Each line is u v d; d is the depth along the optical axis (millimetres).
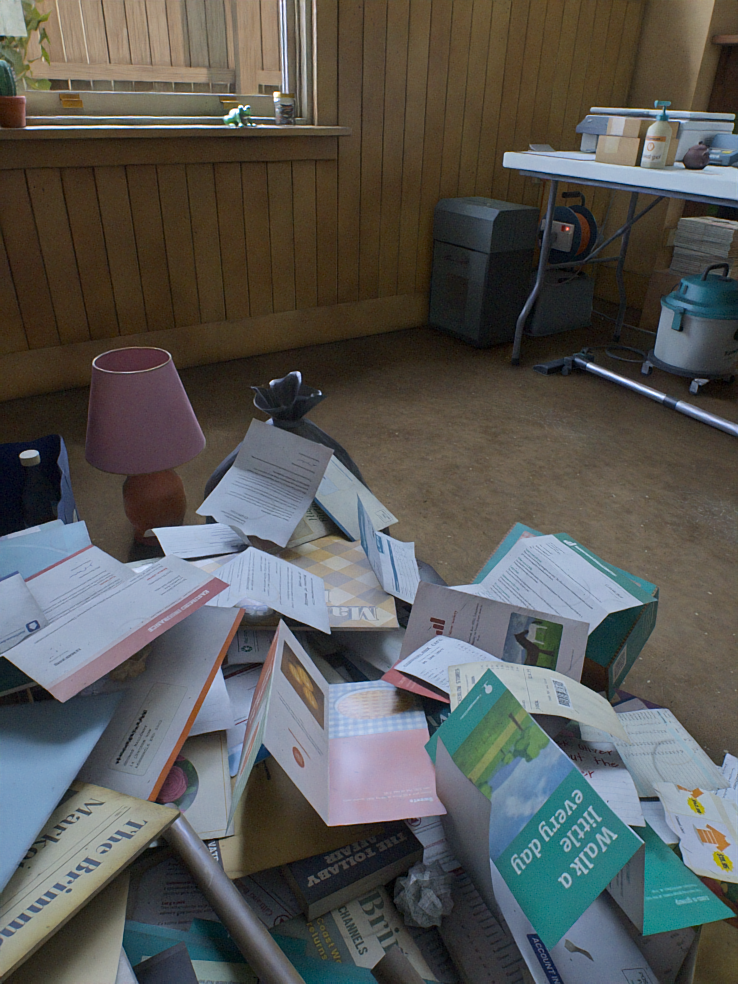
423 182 2685
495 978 518
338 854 559
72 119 1942
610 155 1996
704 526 1630
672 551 1535
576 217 2810
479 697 606
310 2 2159
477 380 2433
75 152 1958
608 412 2217
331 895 524
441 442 1987
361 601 895
